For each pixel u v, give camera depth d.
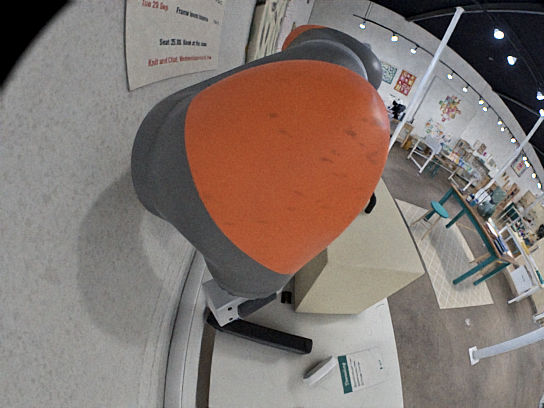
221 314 0.205
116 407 0.106
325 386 0.469
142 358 0.195
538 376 1.396
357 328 0.598
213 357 0.440
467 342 1.518
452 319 1.645
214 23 0.137
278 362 0.480
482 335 1.626
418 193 3.171
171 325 0.307
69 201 0.072
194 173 0.060
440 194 3.648
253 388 0.422
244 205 0.066
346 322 0.601
